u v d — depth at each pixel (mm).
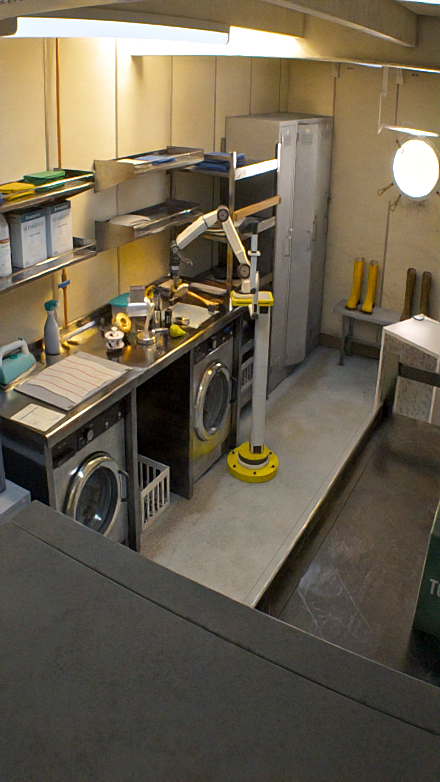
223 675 331
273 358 5171
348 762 284
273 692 322
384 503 1022
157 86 3858
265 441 4600
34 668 328
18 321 3203
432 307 5492
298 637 356
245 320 5111
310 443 4591
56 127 3159
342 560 902
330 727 302
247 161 4506
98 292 3756
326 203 5647
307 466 4330
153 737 296
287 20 2857
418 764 280
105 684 322
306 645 350
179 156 3982
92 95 3348
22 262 2924
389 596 837
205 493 4034
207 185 4649
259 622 365
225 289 4413
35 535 426
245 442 4582
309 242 5182
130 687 322
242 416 4910
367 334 5904
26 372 3123
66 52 3094
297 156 4834
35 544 417
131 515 3431
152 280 4247
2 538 420
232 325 4152
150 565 406
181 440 3858
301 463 4361
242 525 3765
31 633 349
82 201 3465
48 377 3071
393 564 893
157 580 394
